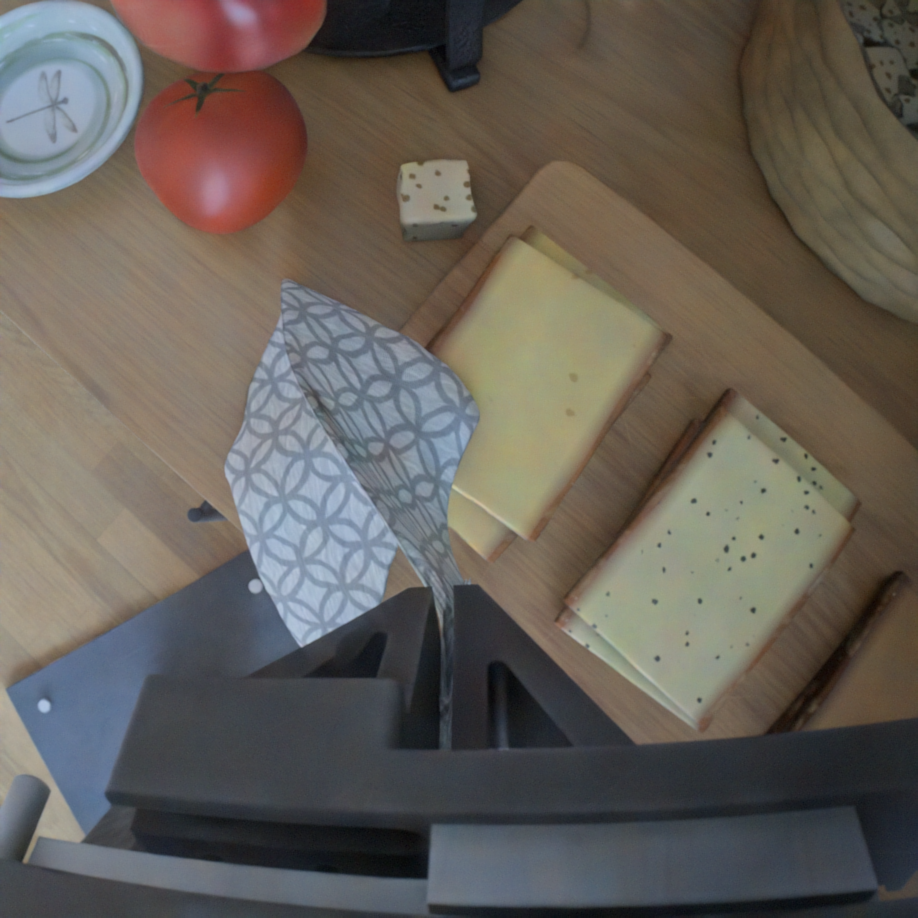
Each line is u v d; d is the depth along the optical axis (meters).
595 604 0.226
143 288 0.314
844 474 0.227
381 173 0.303
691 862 0.055
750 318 0.245
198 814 0.077
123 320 0.313
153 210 0.321
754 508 0.220
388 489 0.204
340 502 0.258
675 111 0.281
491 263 0.256
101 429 1.165
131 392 0.306
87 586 1.119
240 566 1.066
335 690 0.082
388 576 0.256
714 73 0.281
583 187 0.268
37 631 1.120
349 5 0.313
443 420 0.238
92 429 1.168
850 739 0.056
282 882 0.072
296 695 0.083
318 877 0.071
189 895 0.066
